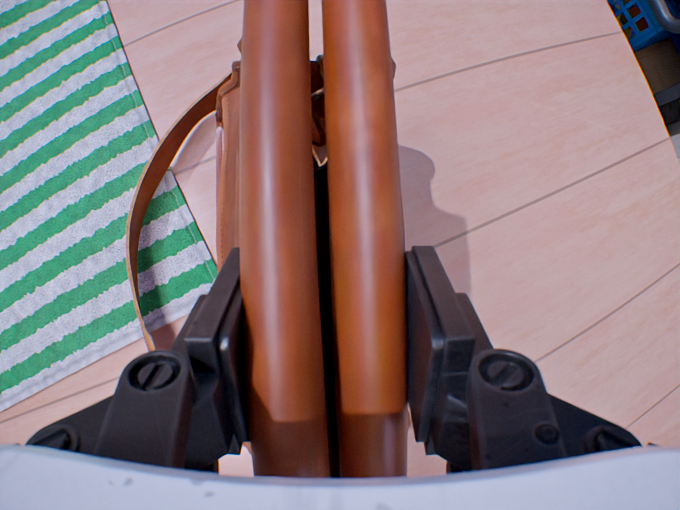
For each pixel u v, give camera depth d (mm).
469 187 314
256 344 77
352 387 87
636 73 342
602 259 327
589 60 334
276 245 77
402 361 89
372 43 88
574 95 330
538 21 329
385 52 91
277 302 76
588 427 55
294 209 79
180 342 77
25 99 271
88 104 278
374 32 89
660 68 1103
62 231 273
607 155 332
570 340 320
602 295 326
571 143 327
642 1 877
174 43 291
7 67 269
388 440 86
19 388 263
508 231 316
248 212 80
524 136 321
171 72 291
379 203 86
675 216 341
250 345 78
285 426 74
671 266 338
